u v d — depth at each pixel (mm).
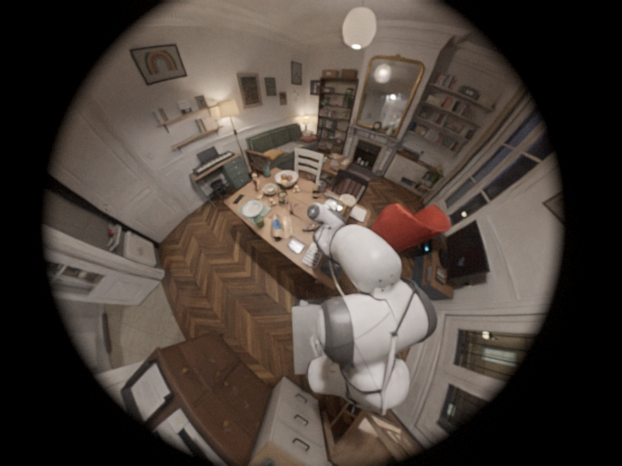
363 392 77
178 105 886
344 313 134
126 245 786
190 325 896
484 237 638
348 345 104
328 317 136
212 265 1379
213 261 1414
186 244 1536
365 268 156
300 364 413
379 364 98
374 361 98
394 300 134
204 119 1324
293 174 1212
